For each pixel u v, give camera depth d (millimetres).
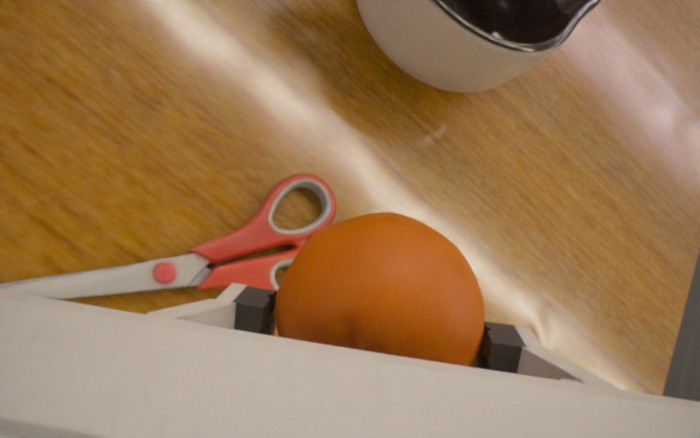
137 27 276
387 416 74
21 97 241
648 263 394
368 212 302
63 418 65
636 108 449
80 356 80
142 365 79
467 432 72
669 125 463
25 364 76
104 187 245
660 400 88
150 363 80
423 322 113
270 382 79
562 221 367
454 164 341
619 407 84
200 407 71
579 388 89
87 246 234
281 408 73
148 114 264
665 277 397
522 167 367
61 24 259
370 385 82
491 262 329
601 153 409
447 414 76
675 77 492
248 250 255
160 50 278
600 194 394
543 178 372
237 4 307
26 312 92
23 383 71
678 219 427
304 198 287
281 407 73
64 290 218
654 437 76
